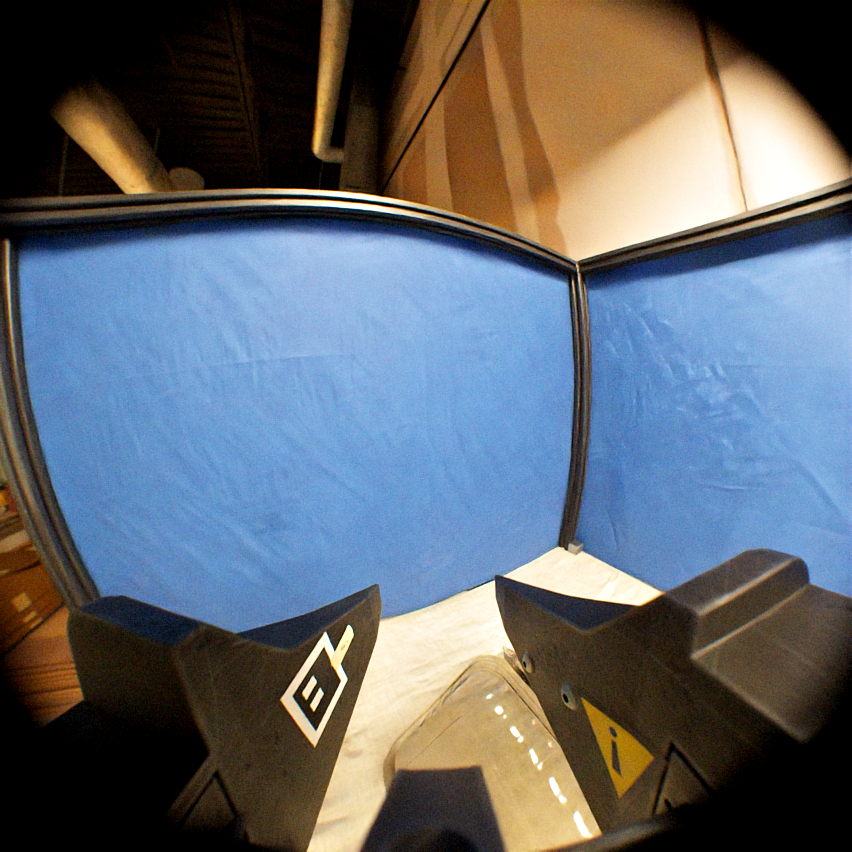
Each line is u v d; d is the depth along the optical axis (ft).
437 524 1.437
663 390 1.252
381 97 5.768
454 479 1.449
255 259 0.859
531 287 1.508
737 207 0.754
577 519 1.904
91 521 0.629
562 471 1.870
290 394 1.027
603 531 1.711
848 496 0.426
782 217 0.459
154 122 4.333
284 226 0.877
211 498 0.912
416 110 4.028
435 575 1.488
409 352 1.231
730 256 0.729
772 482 0.692
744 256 0.672
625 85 0.949
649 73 0.795
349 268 1.054
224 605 0.946
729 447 0.900
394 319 1.176
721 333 0.872
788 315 0.571
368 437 1.211
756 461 0.766
